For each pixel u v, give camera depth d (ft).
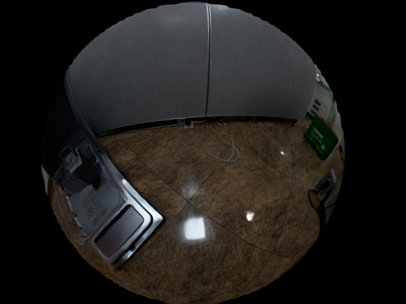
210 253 0.814
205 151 1.832
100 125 1.978
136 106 1.860
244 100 2.023
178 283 0.550
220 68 1.506
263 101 2.044
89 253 0.505
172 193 1.314
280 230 0.851
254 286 0.342
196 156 1.755
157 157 1.760
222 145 1.931
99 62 0.970
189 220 1.078
